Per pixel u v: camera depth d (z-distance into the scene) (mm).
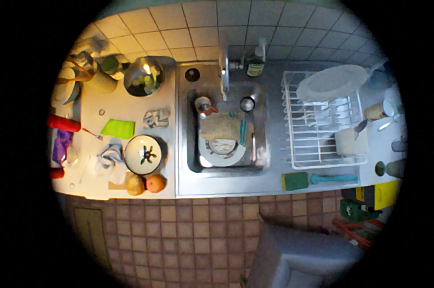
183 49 603
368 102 674
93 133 652
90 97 674
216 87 692
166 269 1396
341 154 599
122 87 679
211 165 806
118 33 477
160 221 1457
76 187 621
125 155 591
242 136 768
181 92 681
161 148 592
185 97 677
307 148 650
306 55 656
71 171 630
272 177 638
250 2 406
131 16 418
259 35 542
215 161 790
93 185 624
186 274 1392
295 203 1482
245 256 1418
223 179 636
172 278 1384
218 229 1451
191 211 1471
